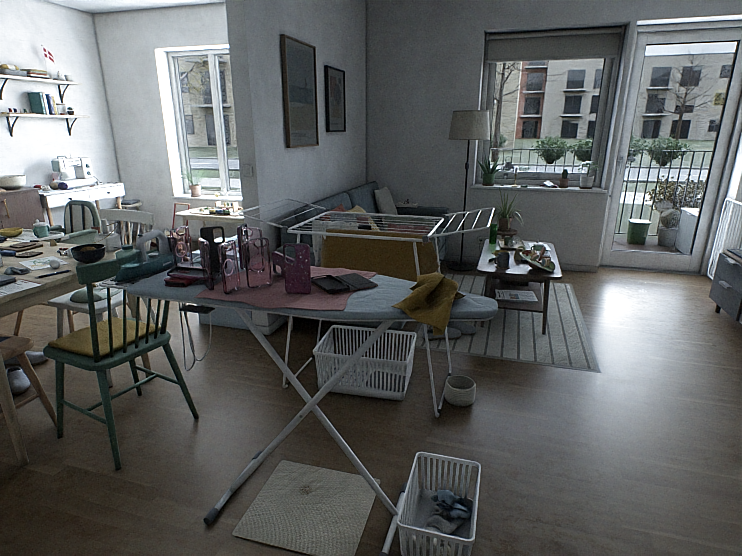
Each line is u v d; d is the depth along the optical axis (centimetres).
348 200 375.3
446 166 469.3
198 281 149.8
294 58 314.7
